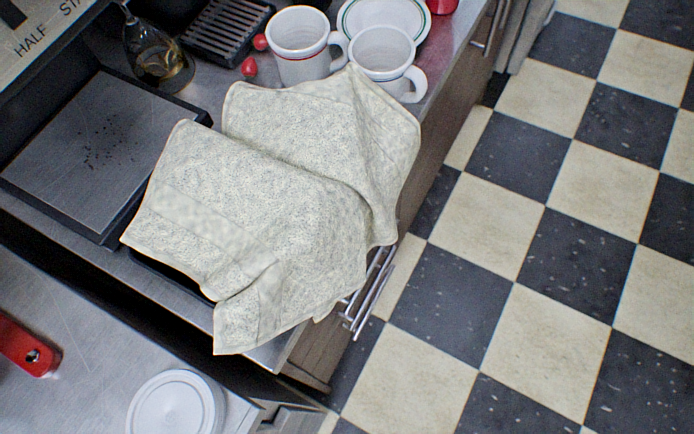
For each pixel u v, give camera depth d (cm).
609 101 167.8
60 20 37.2
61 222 52.7
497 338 134.1
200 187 45.7
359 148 50.5
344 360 134.1
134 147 56.3
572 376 128.4
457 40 66.1
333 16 69.8
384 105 56.8
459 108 123.4
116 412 50.8
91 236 51.6
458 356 132.6
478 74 129.3
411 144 60.0
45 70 56.2
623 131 161.9
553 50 179.9
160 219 44.9
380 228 57.0
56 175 55.2
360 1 68.4
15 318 56.3
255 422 50.2
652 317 134.0
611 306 136.0
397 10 68.1
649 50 176.9
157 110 58.6
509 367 130.5
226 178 45.6
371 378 131.5
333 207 45.7
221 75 66.1
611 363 129.3
